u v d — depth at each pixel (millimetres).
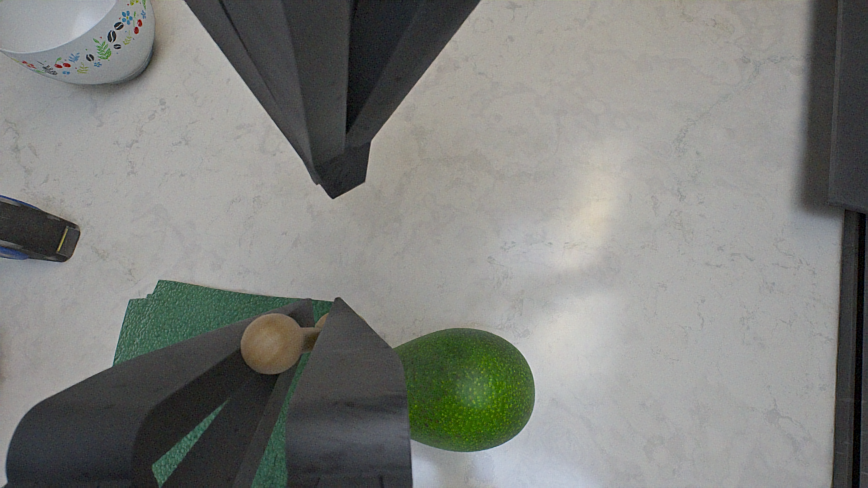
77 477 66
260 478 270
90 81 362
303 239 334
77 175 371
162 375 82
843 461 251
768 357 279
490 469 272
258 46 62
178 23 418
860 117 288
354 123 89
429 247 323
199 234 343
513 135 347
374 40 78
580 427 275
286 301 304
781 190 314
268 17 51
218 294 310
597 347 290
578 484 265
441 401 224
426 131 355
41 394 312
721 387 276
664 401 276
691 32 365
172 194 357
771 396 272
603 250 311
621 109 347
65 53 326
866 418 244
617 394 280
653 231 312
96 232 351
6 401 313
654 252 307
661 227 313
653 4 377
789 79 342
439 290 312
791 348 280
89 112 392
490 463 273
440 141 351
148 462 70
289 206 344
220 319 305
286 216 341
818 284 291
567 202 325
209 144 370
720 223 310
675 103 344
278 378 118
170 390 76
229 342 100
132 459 66
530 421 279
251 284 325
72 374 315
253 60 69
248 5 53
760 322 286
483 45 379
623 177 328
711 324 289
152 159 370
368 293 315
